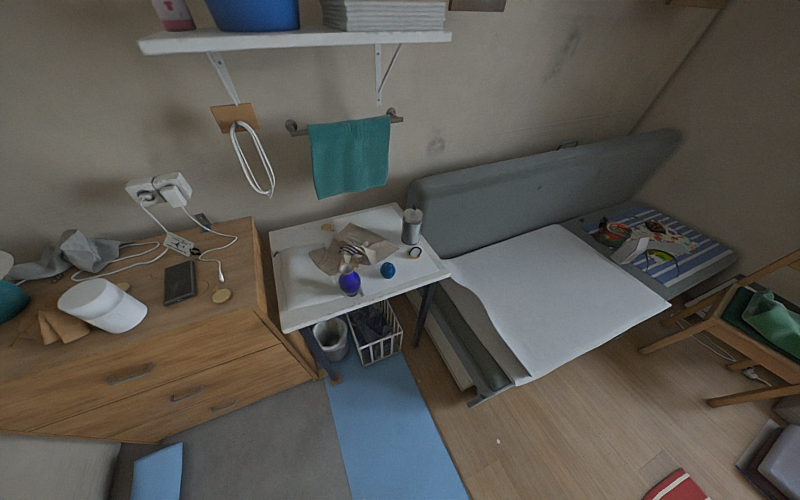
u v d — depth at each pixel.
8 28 0.495
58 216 0.766
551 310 1.104
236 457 1.072
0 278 0.543
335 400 1.233
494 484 1.016
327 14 0.548
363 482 1.021
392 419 1.180
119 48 0.577
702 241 1.447
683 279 1.243
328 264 0.852
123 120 0.671
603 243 1.409
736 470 1.044
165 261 0.742
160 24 0.577
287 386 1.192
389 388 1.275
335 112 0.874
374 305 1.617
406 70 0.864
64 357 0.538
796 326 0.933
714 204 1.434
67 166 0.691
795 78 1.082
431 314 1.310
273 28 0.441
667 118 1.507
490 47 0.918
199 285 0.681
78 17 0.522
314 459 1.073
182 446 1.070
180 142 0.759
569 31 0.990
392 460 1.073
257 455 1.079
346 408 1.210
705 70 1.314
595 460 1.071
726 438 1.125
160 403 0.842
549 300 1.141
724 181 1.373
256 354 0.857
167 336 0.594
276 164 0.923
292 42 0.428
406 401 1.234
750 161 1.269
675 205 1.594
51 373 0.533
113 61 0.588
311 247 0.918
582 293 1.171
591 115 1.408
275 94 0.767
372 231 0.980
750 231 1.338
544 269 1.274
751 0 1.120
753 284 1.315
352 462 1.066
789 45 1.070
